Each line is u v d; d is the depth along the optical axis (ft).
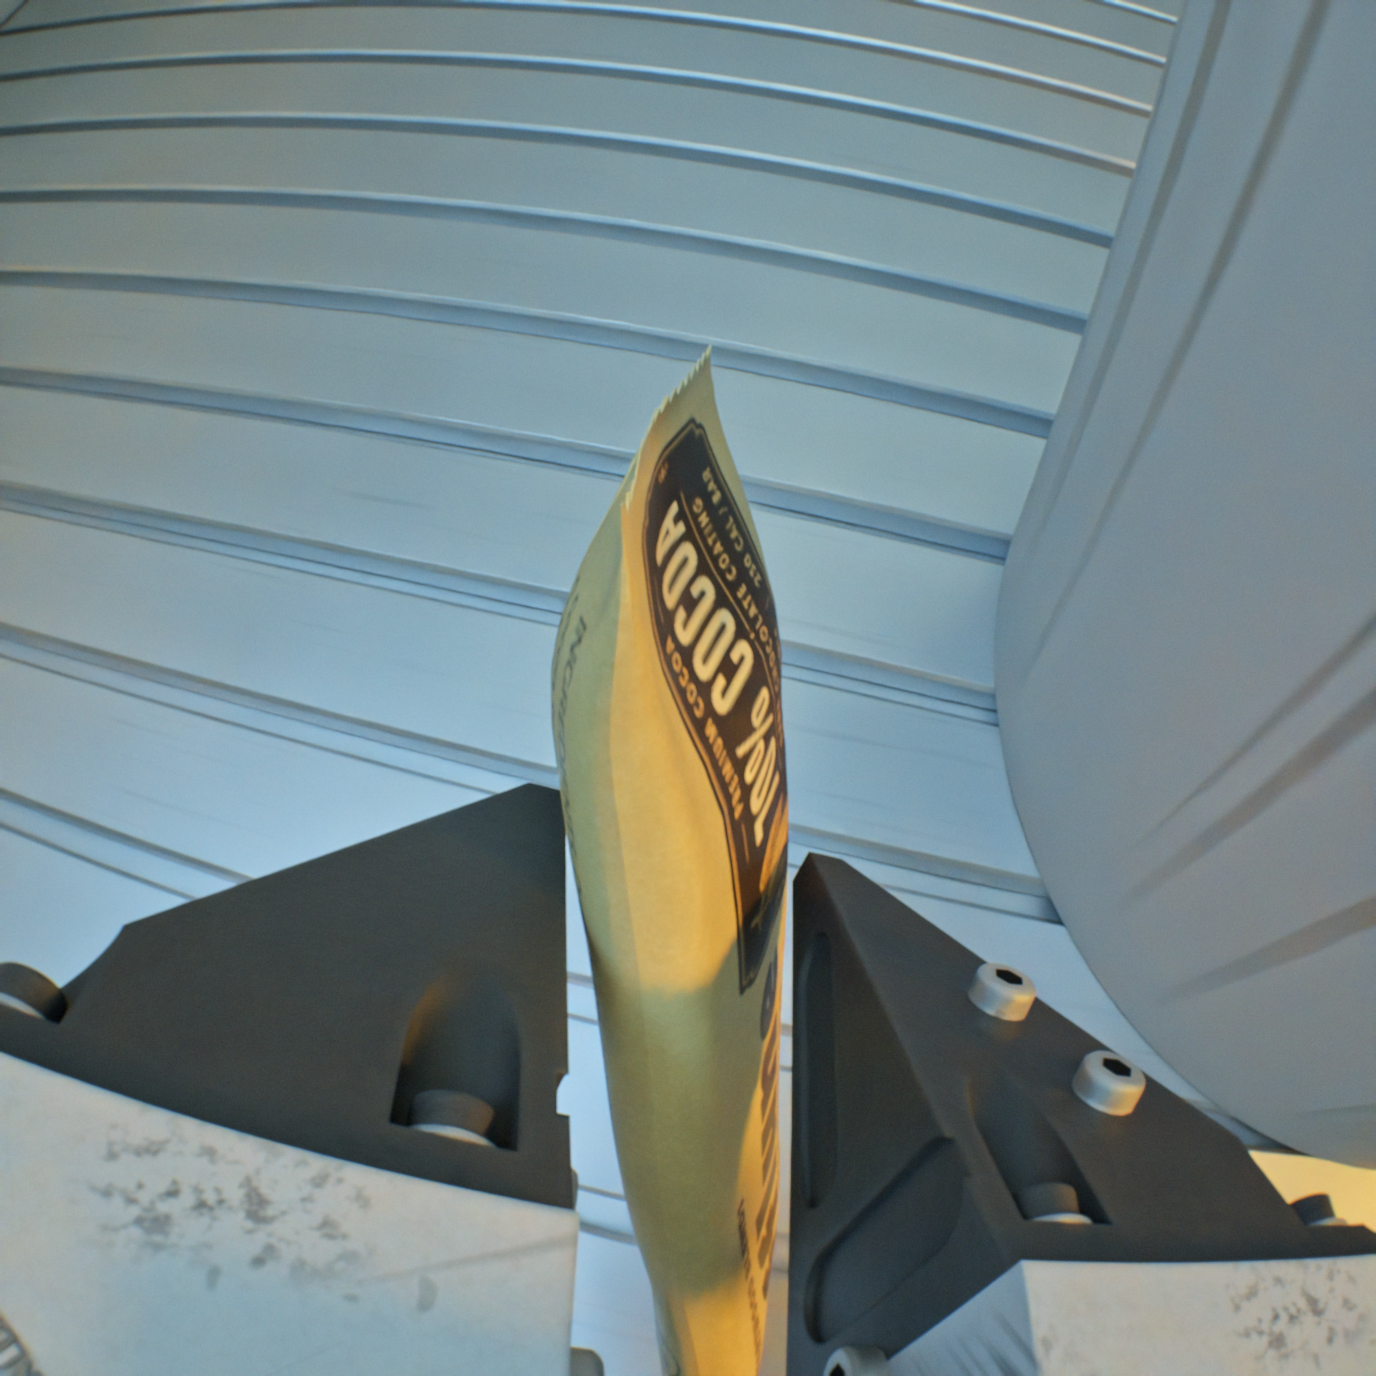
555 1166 0.198
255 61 1.372
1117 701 0.645
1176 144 0.465
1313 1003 0.554
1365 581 0.381
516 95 1.272
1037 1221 0.219
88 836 0.920
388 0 1.407
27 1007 0.182
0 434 1.067
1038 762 0.814
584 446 1.038
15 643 1.002
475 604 1.013
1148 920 0.697
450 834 0.325
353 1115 0.193
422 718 0.925
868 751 0.911
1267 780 0.502
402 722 0.923
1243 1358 0.187
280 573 0.983
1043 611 0.769
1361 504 0.368
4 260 1.192
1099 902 0.764
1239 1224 0.231
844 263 1.144
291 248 1.162
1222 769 0.540
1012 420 1.075
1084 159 1.246
